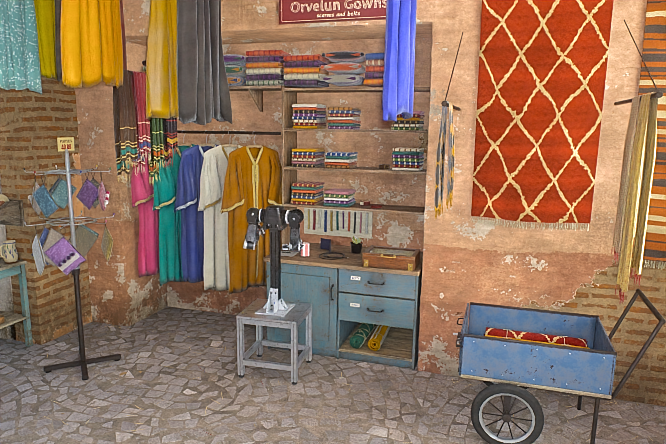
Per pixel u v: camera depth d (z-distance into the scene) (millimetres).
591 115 3337
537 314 3476
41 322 4365
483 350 3030
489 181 3592
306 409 3452
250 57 4332
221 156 4467
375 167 4431
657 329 2745
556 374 2926
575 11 3257
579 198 3438
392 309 3962
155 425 3241
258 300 4125
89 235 4033
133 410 3405
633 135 2678
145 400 3532
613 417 3386
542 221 3536
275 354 4275
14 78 3424
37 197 3571
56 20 2988
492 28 3424
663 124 3217
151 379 3823
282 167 4401
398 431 3212
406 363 4050
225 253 4615
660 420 3351
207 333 4688
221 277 4632
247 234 3776
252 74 4383
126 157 3514
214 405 3483
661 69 3168
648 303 2984
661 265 3350
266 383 3792
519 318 3516
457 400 3587
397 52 2067
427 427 3264
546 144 3448
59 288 4524
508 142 3511
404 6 2037
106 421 3277
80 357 3995
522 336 3404
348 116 4182
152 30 2782
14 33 3409
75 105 4558
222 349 4353
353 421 3319
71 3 2807
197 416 3354
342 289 4059
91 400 3521
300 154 4358
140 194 4616
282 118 4327
